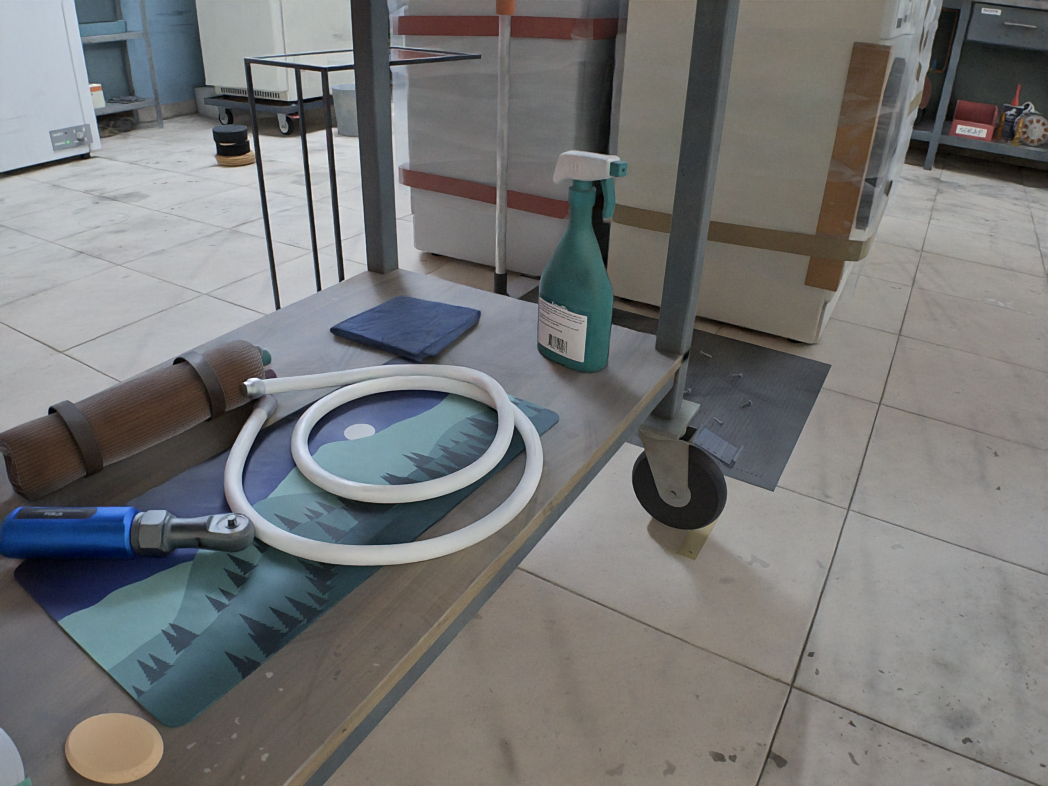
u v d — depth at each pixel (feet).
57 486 2.172
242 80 12.005
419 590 1.936
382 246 3.863
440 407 2.743
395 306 3.486
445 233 6.778
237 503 2.127
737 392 4.876
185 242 7.291
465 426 2.634
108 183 9.373
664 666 2.915
